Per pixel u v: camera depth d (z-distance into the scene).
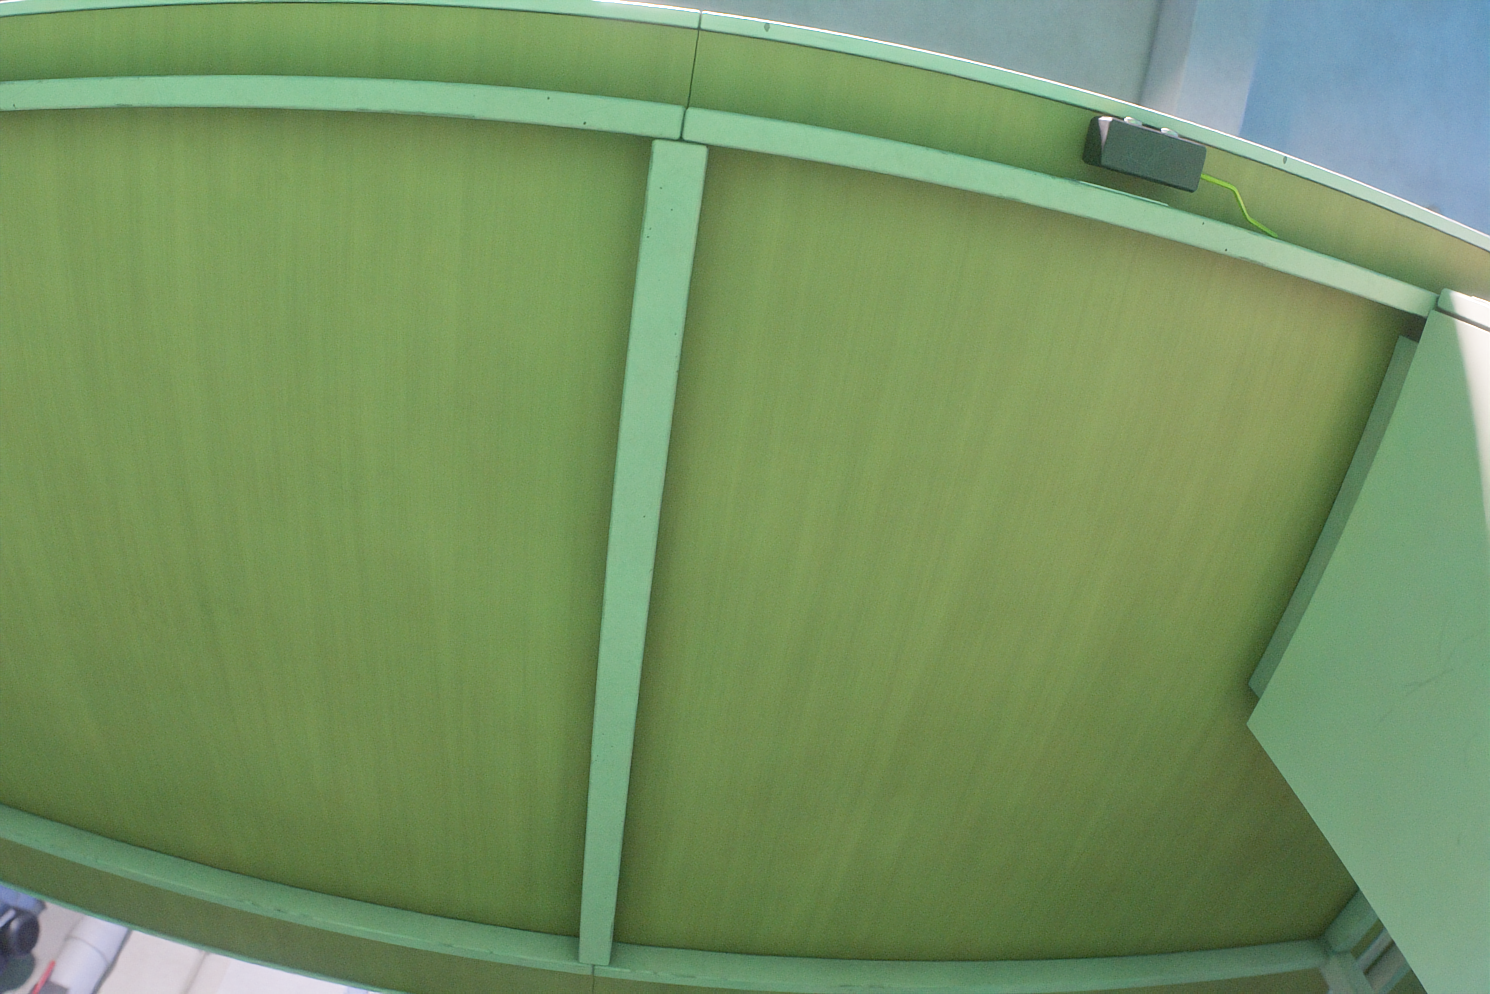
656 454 0.591
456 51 0.503
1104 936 0.921
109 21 0.475
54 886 0.914
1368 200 0.535
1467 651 0.469
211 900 0.835
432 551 0.669
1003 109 0.522
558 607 0.692
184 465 0.633
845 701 0.738
